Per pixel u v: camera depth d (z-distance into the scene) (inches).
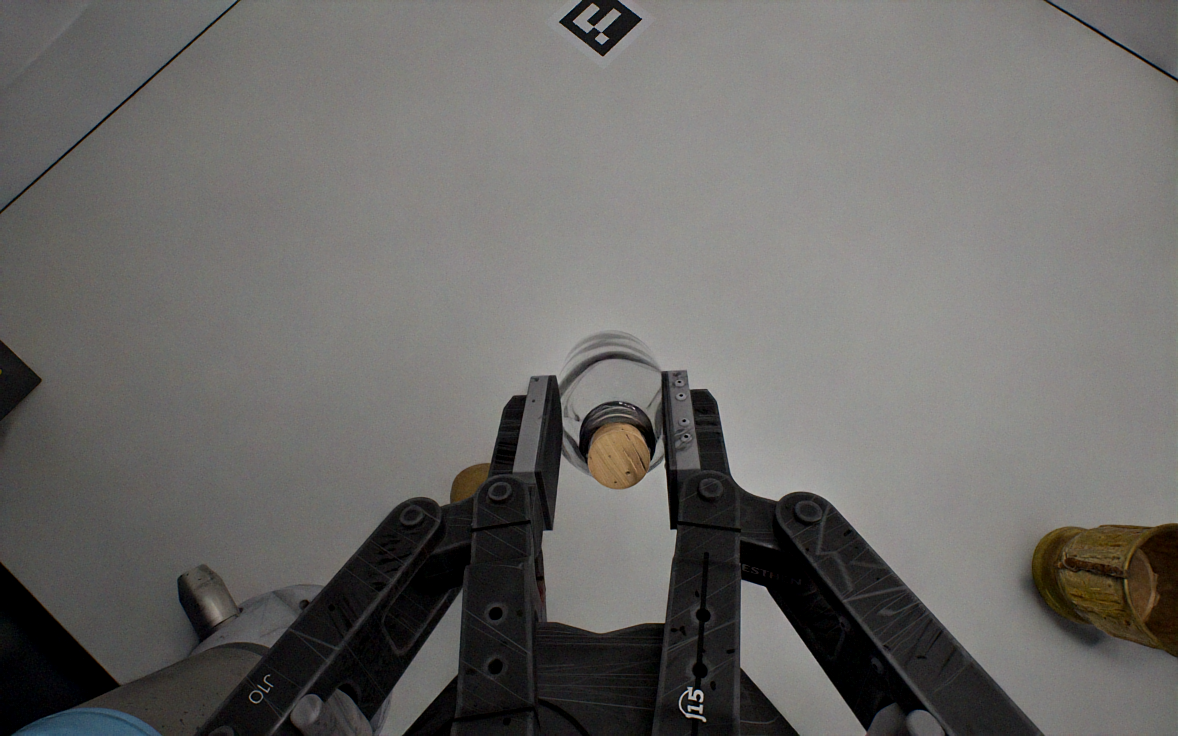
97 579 16.18
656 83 19.69
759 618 16.05
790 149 19.17
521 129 19.28
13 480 16.75
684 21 20.22
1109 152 19.21
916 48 20.04
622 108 19.47
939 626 3.85
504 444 5.83
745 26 20.19
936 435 17.16
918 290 18.14
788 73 19.80
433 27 20.12
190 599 14.08
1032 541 16.53
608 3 20.36
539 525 5.46
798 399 17.37
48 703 47.91
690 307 17.98
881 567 4.21
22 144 17.84
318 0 20.34
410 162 19.00
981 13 20.36
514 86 19.63
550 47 19.97
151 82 19.60
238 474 16.82
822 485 16.83
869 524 16.61
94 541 16.40
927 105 19.56
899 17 20.30
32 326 17.74
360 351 17.62
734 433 17.15
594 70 19.78
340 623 4.30
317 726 3.86
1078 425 17.25
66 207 18.60
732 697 3.46
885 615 3.94
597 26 20.15
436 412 17.24
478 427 17.15
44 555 16.31
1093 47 20.08
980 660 15.85
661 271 18.23
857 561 4.26
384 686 4.72
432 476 16.83
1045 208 18.76
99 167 18.91
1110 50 20.06
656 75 19.75
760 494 16.77
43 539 16.40
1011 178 18.99
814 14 20.31
